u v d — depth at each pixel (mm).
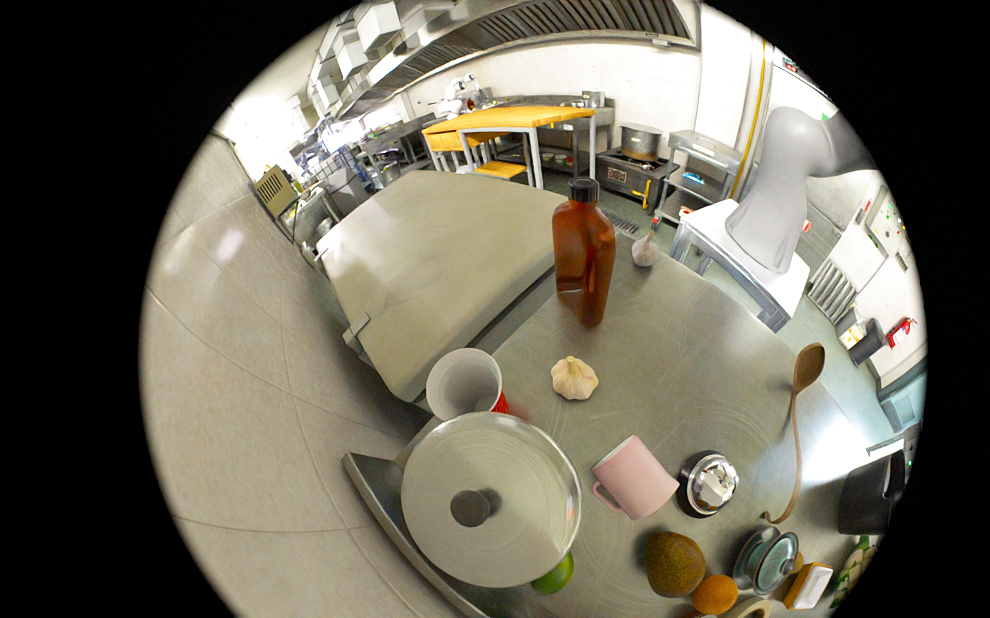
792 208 250
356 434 320
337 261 589
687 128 1202
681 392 311
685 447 277
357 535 153
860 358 777
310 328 426
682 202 1592
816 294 1162
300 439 183
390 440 422
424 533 132
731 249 432
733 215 435
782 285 374
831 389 893
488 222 526
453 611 143
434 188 689
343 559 112
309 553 86
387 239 575
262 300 252
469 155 1096
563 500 137
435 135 1052
